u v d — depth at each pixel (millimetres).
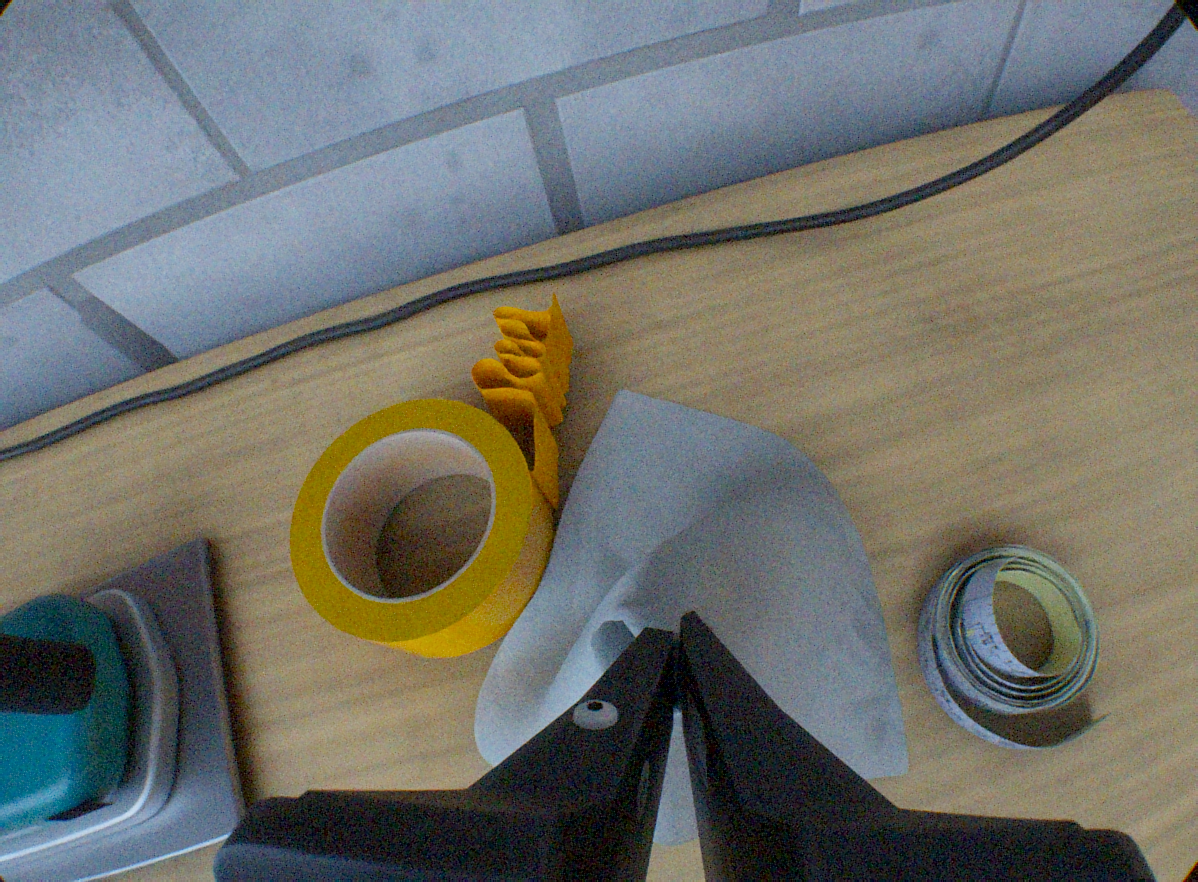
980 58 315
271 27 227
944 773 201
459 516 272
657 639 105
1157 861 172
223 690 244
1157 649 204
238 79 240
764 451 257
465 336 315
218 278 326
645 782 83
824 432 262
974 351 267
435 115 281
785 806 63
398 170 300
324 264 338
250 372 328
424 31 245
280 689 250
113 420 331
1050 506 233
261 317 359
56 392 361
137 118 240
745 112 319
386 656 249
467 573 213
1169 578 213
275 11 222
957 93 334
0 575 298
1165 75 341
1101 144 309
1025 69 326
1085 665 196
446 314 323
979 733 199
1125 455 236
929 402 260
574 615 240
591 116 301
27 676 182
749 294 299
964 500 240
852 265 297
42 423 341
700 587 123
